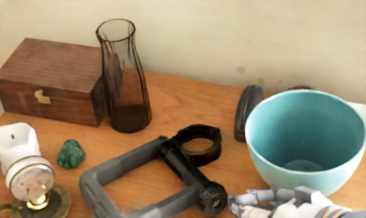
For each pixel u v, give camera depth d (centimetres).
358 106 109.6
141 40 127.8
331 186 93.1
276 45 116.5
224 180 106.0
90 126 118.1
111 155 112.3
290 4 109.7
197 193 98.8
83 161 111.7
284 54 117.2
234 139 112.9
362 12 105.7
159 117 118.7
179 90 124.0
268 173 93.6
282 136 106.3
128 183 107.1
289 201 80.7
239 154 110.1
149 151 108.3
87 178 102.7
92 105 114.0
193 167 103.2
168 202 97.4
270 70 120.9
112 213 96.2
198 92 123.1
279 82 122.1
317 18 109.6
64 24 132.7
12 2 133.9
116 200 104.5
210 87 124.0
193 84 125.0
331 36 111.0
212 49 122.7
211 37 120.8
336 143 103.8
